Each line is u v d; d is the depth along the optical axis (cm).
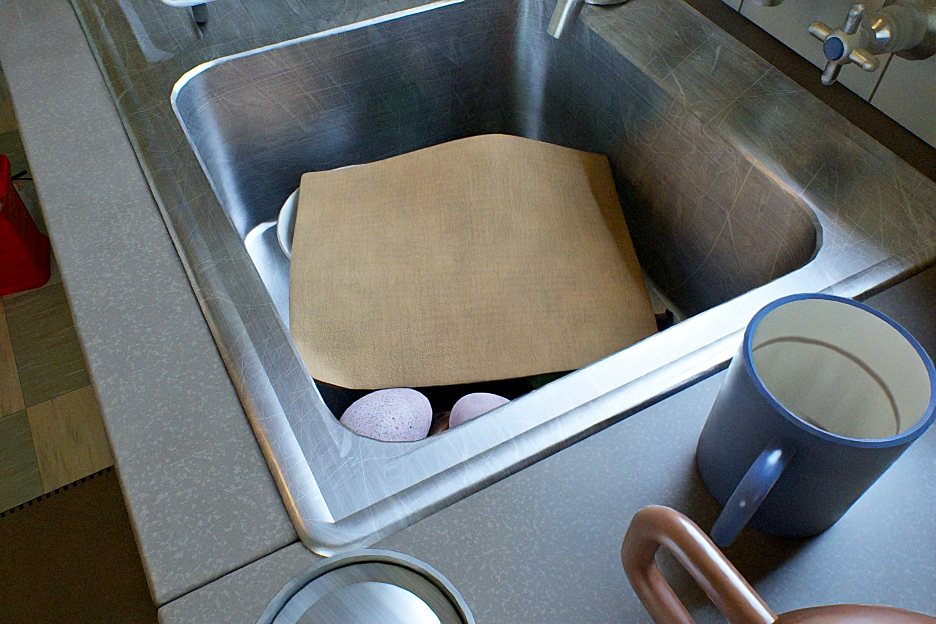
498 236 64.1
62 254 49.4
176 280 48.2
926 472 40.6
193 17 68.6
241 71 64.8
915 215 52.9
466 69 75.9
